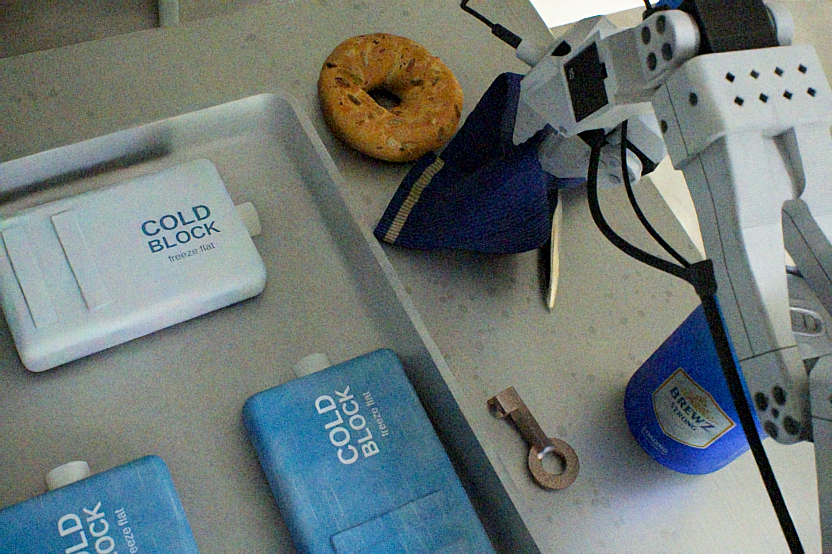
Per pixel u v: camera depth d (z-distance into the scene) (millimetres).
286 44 589
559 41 417
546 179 525
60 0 1730
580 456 489
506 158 493
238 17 593
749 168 322
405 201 542
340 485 427
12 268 448
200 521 434
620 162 418
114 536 397
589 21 407
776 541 486
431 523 426
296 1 609
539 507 471
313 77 580
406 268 525
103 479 408
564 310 531
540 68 413
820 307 417
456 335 510
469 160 567
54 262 454
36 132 523
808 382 305
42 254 455
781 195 328
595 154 408
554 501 474
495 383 500
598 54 366
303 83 576
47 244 458
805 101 328
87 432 445
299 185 536
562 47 400
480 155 571
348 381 453
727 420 429
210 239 477
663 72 341
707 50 333
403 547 419
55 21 1703
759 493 498
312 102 570
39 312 438
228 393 467
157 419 454
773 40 339
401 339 488
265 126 547
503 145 528
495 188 495
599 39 364
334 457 433
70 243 459
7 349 457
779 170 331
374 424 445
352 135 543
